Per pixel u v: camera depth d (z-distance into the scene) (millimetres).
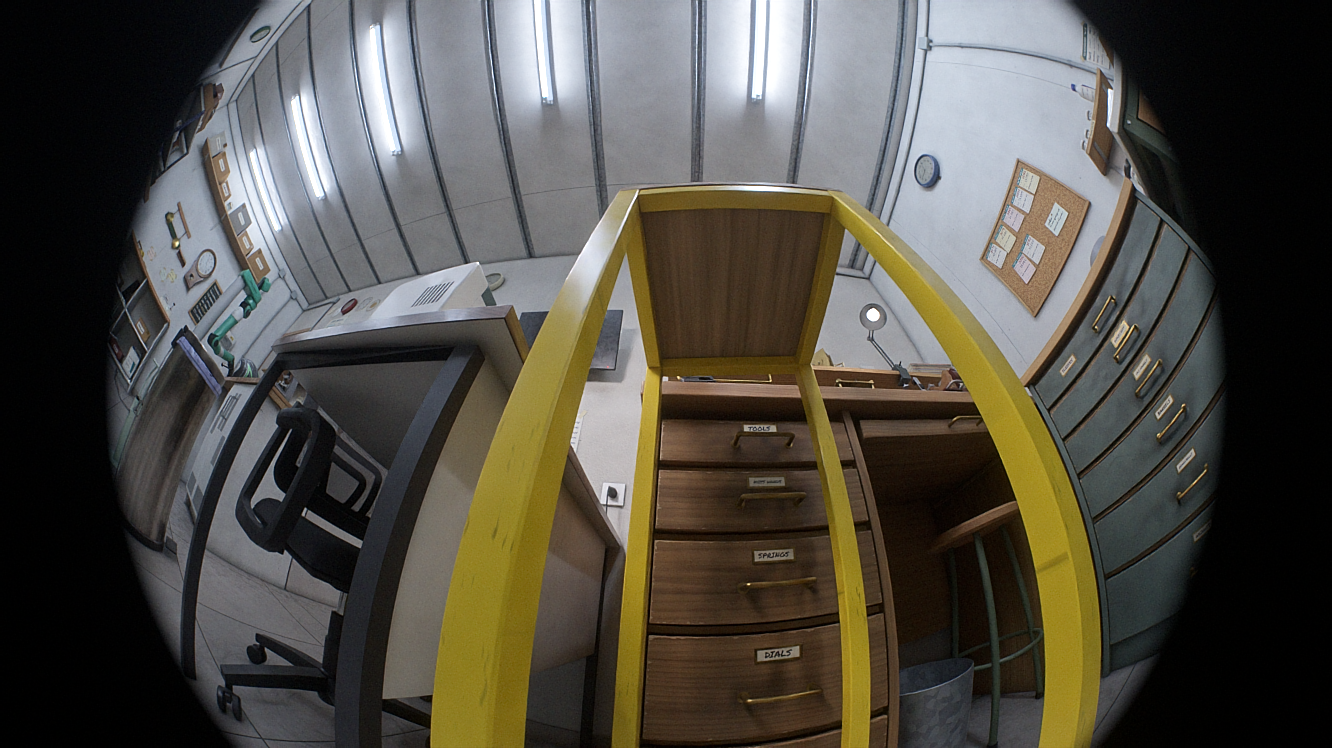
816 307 442
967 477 754
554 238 2216
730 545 445
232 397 561
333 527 1067
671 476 523
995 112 550
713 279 449
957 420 538
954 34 458
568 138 1634
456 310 301
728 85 1345
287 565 660
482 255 2297
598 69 1277
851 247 2107
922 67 840
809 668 312
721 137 1621
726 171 1799
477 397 308
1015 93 368
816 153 1612
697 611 383
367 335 302
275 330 1936
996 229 839
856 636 258
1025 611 330
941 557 821
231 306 1149
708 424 589
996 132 610
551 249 2289
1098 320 250
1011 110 450
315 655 336
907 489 784
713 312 495
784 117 1461
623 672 266
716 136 1618
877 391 597
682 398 602
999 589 502
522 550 99
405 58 889
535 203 1987
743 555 434
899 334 1714
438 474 239
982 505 686
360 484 607
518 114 1461
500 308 297
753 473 523
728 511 481
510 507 105
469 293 399
